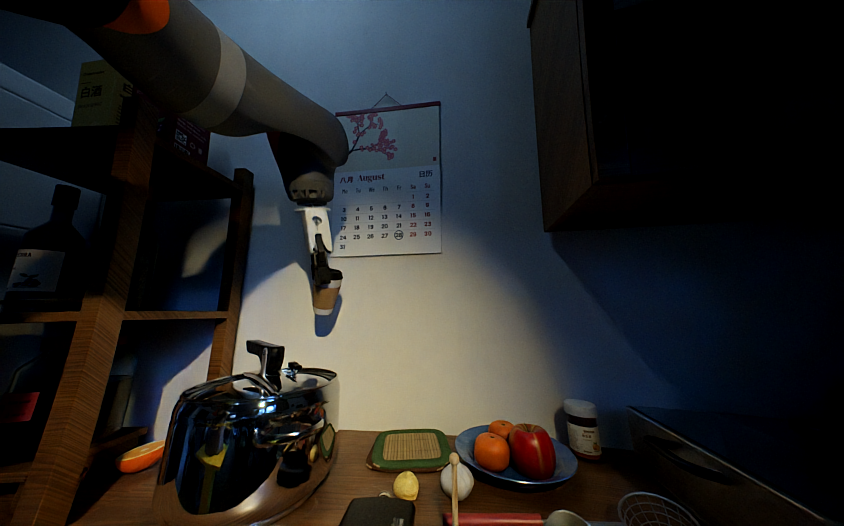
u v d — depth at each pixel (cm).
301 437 35.4
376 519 34.7
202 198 84.3
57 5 26.5
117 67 33.4
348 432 65.4
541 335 65.8
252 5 98.1
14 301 52.8
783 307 60.4
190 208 87.3
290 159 55.0
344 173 81.1
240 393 41.2
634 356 62.3
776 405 57.8
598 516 39.4
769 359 59.2
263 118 44.1
